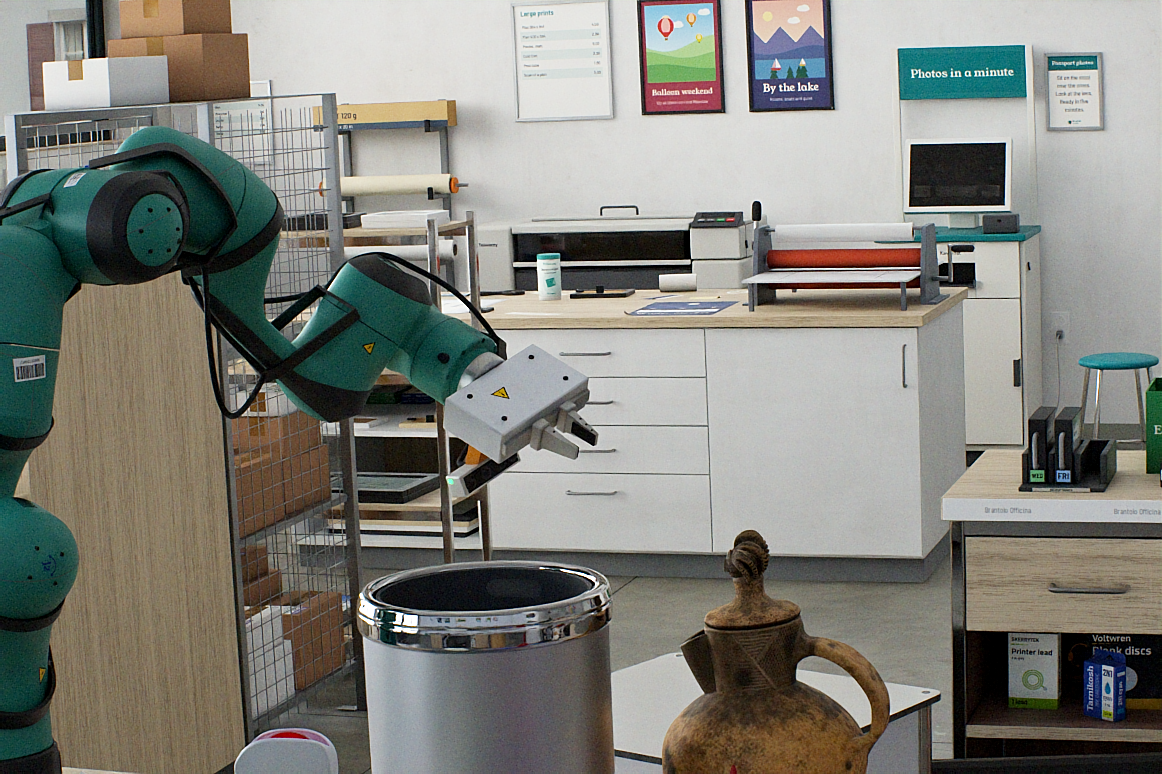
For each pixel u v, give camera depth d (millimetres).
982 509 4126
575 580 2294
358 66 10985
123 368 5274
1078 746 4611
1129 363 9011
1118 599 4090
